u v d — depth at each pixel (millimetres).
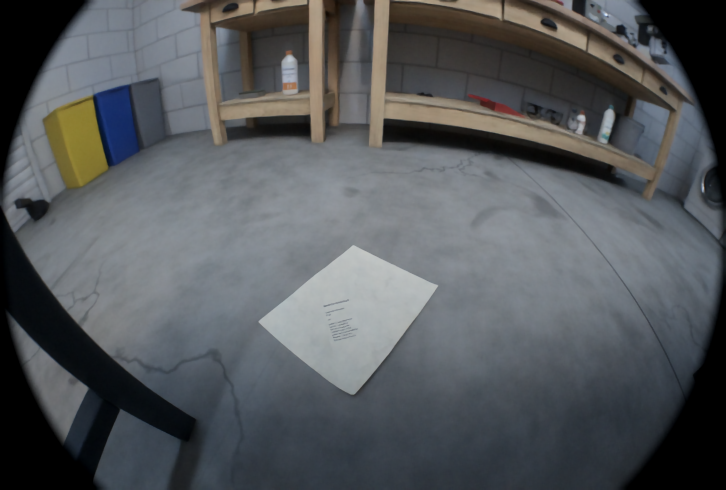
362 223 670
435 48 1331
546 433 242
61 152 804
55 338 88
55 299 94
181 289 453
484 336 397
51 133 713
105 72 1070
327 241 604
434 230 655
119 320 361
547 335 386
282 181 878
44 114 656
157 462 186
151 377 290
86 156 960
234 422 267
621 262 555
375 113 1124
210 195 794
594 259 568
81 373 105
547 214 768
